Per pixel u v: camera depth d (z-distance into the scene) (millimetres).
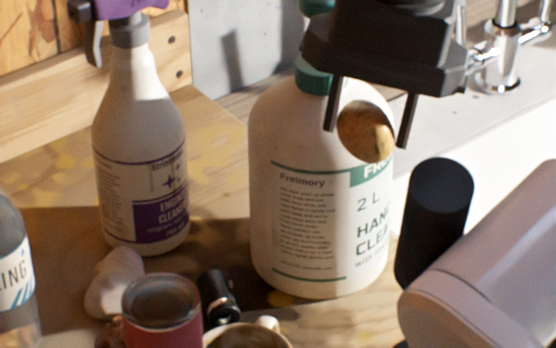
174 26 1437
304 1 1083
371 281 1228
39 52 1367
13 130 1369
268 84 1575
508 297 657
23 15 1331
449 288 658
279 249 1191
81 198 1335
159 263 1258
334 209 1150
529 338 641
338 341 1176
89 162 1382
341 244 1176
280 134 1128
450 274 667
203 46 1501
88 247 1276
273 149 1131
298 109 1131
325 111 1026
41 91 1367
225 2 1489
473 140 1480
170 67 1463
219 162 1382
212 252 1270
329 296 1212
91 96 1413
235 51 1536
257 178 1168
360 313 1204
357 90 1151
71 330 1187
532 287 663
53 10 1351
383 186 1171
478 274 661
